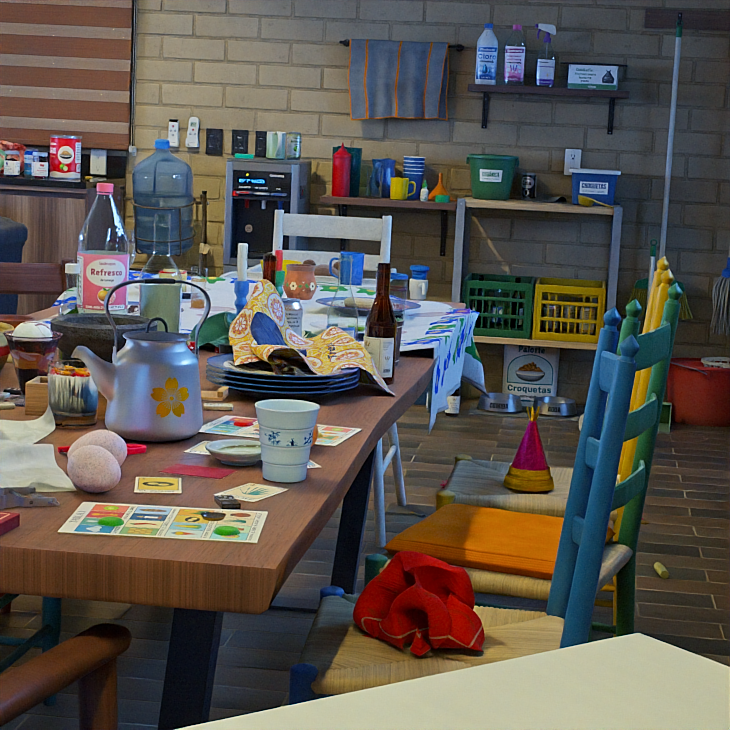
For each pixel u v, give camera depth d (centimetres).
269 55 751.7
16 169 719.4
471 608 259.0
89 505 203.9
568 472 389.6
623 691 108.3
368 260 521.1
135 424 242.4
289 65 751.4
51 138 725.4
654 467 624.3
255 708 351.3
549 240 746.9
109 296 242.9
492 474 382.9
